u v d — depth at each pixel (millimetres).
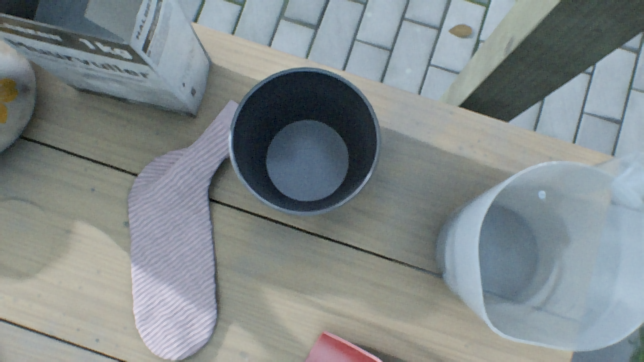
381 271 452
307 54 1370
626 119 1346
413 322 446
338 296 449
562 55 607
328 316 446
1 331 442
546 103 1351
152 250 449
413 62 1365
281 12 1386
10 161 465
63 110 472
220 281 450
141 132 470
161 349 432
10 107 423
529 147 470
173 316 438
